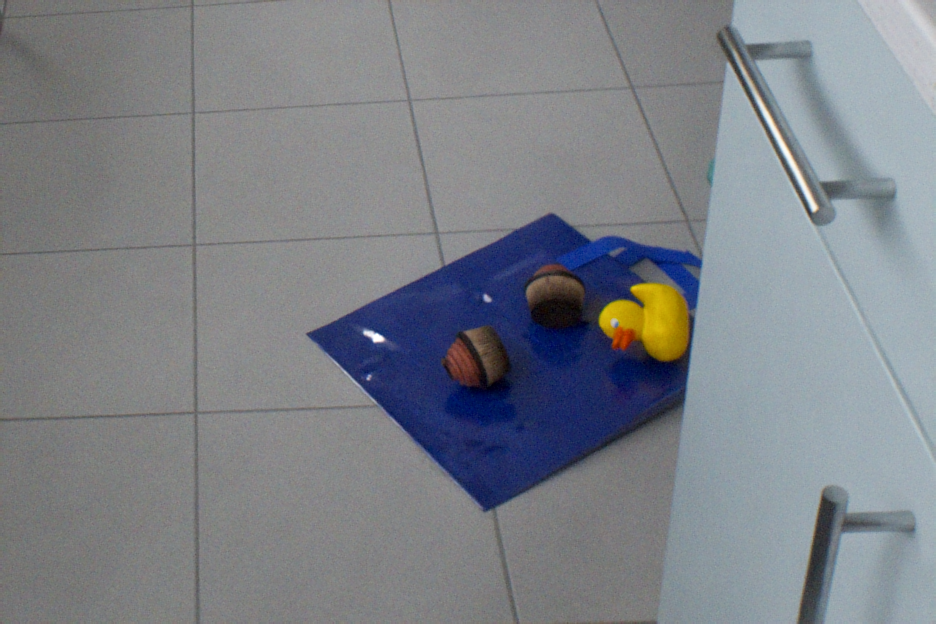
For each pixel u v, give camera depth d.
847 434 0.886
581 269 1.926
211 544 1.691
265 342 1.934
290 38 2.489
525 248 1.974
